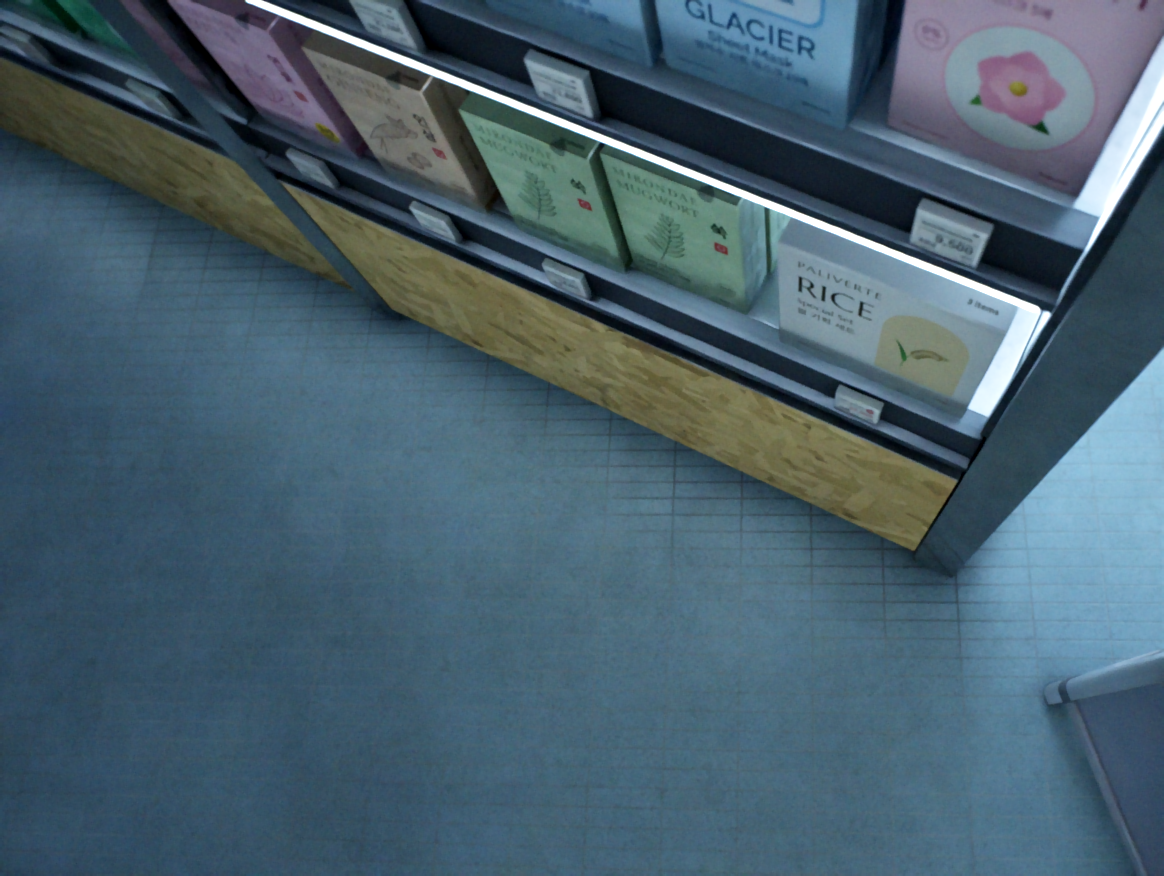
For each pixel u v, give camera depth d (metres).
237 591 1.266
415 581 1.252
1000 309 0.650
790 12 0.473
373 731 1.192
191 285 1.429
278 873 1.145
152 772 1.196
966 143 0.518
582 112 0.602
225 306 1.412
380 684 1.211
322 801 1.169
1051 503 1.223
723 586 1.220
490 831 1.143
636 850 1.124
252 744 1.198
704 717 1.168
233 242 1.448
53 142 1.402
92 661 1.249
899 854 1.102
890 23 0.527
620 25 0.539
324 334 1.384
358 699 1.207
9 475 1.347
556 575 1.241
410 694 1.204
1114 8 0.397
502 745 1.175
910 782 1.126
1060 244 0.508
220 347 1.390
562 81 0.580
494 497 1.282
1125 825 1.007
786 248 0.681
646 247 0.821
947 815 1.112
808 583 1.213
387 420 1.332
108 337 1.410
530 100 0.611
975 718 1.145
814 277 0.701
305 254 1.282
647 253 0.831
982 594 1.192
